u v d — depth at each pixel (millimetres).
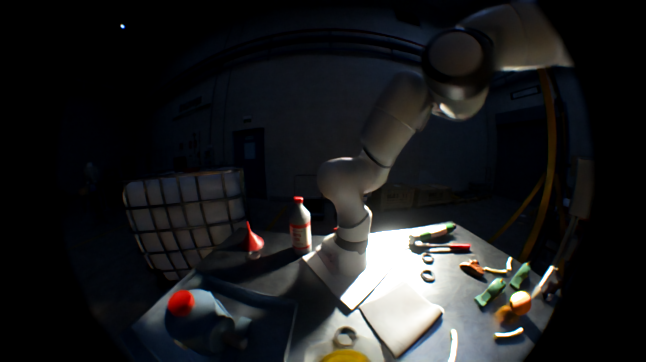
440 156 3111
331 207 3076
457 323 99
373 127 242
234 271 323
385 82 2884
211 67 2762
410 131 215
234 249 437
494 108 2264
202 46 2666
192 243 663
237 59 2839
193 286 202
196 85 2959
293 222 437
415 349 90
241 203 988
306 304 250
